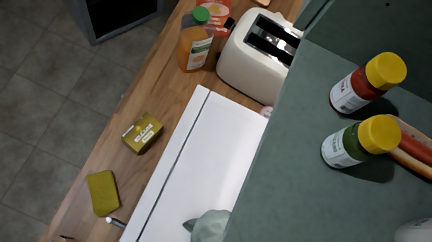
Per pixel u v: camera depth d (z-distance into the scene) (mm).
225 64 930
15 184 1654
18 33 1859
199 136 675
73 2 1613
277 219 398
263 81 900
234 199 655
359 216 419
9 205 1624
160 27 2044
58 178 1700
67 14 1947
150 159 912
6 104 1746
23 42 1852
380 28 407
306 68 462
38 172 1689
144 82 968
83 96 1837
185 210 631
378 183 437
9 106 1746
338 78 468
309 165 424
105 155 892
